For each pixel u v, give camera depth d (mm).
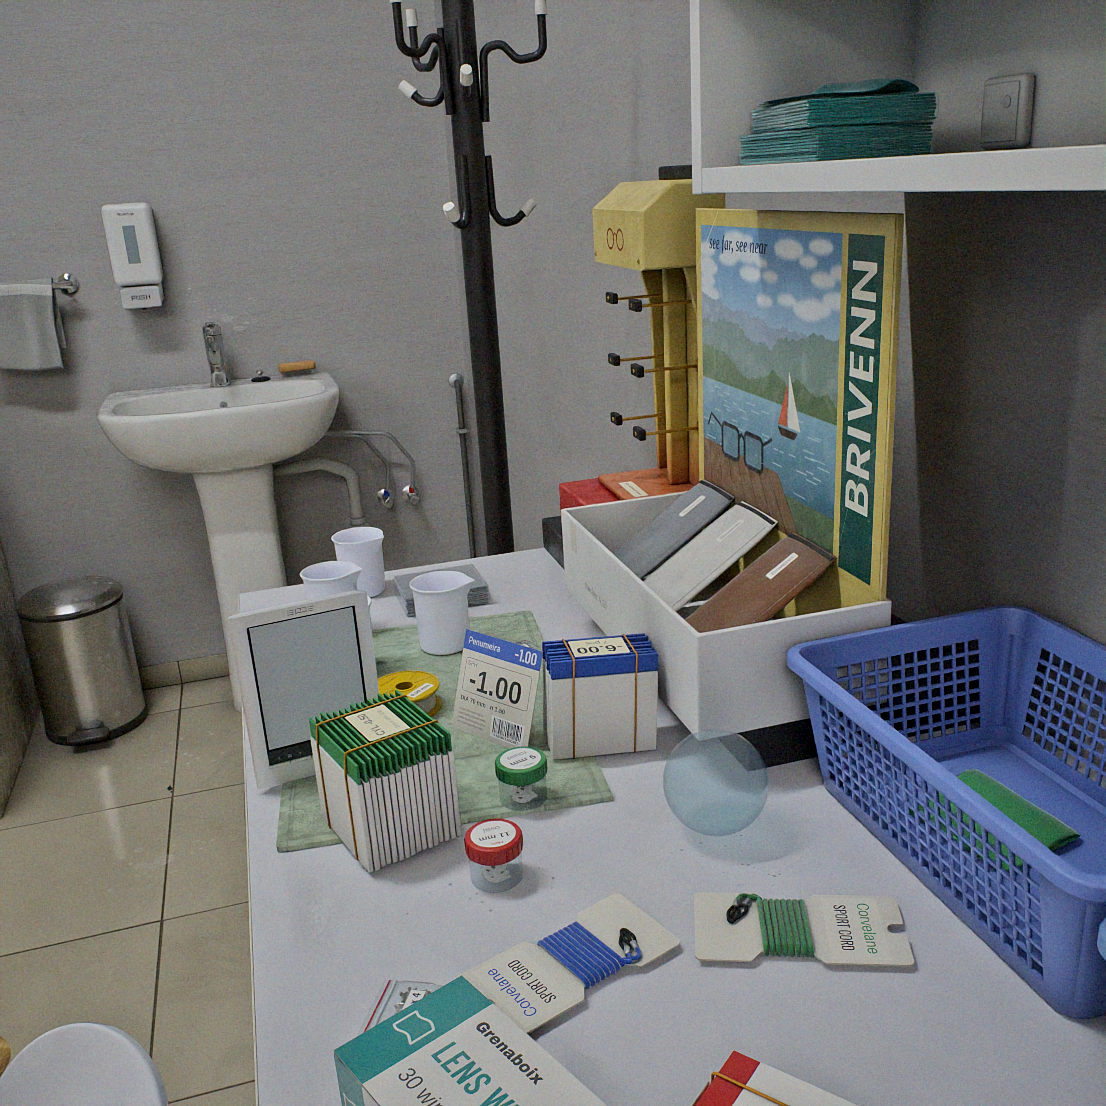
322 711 841
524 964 631
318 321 2819
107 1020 1784
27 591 2817
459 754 870
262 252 2729
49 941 1984
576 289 1890
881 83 767
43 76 2481
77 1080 306
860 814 748
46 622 2580
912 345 961
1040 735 854
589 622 1122
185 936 1975
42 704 2693
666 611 823
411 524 3060
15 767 2565
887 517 787
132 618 2916
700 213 1013
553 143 1894
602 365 1813
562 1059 569
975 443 896
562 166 1864
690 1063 562
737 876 707
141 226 2547
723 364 1013
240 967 1887
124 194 2601
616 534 1102
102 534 2827
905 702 815
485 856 693
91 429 2741
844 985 608
